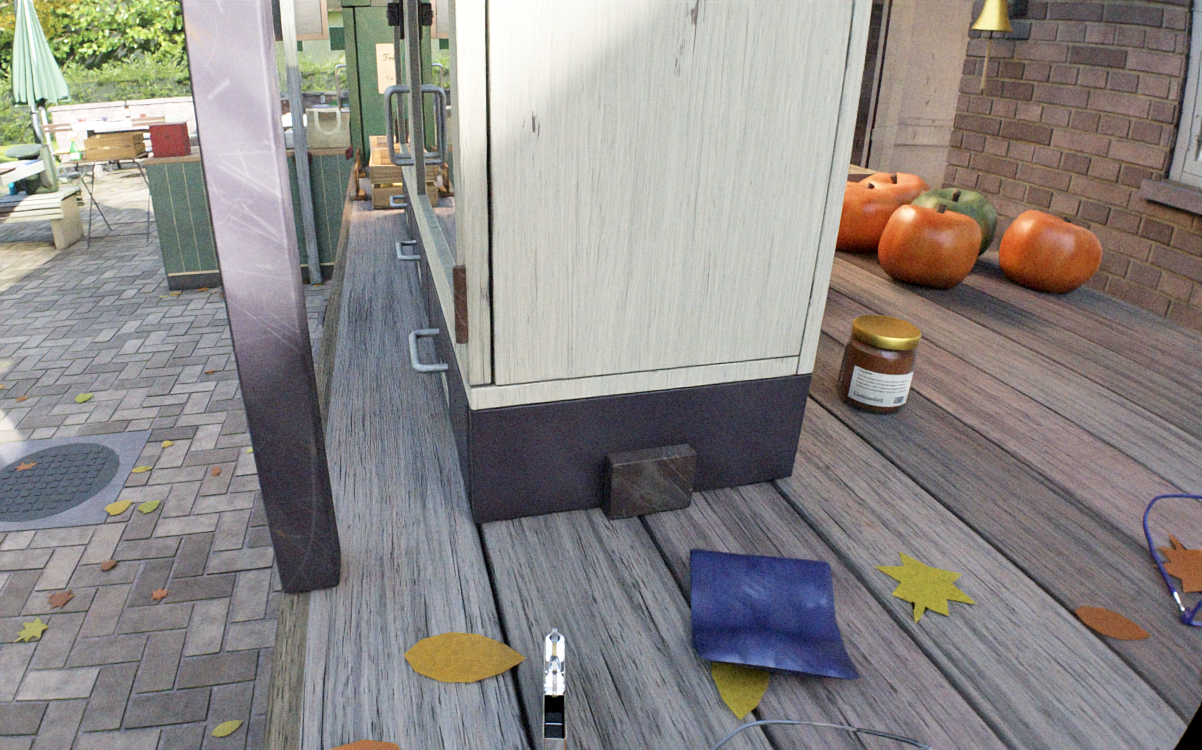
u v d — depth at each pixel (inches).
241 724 56.42
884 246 46.93
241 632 66.53
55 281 174.20
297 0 147.87
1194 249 70.89
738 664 16.15
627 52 17.57
